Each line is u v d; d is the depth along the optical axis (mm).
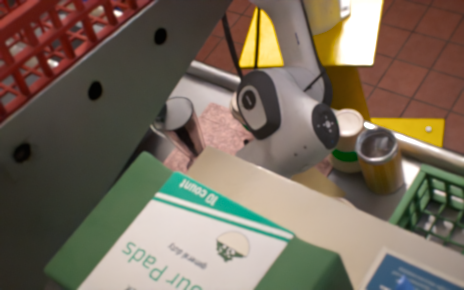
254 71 1065
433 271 520
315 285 519
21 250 730
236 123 1461
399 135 1289
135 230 606
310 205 673
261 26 1766
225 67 2862
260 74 1052
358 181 1287
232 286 544
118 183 641
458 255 594
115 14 765
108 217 624
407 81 2519
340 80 1825
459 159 1216
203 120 1496
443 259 596
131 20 746
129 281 577
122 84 767
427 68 2524
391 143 1204
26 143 687
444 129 2346
